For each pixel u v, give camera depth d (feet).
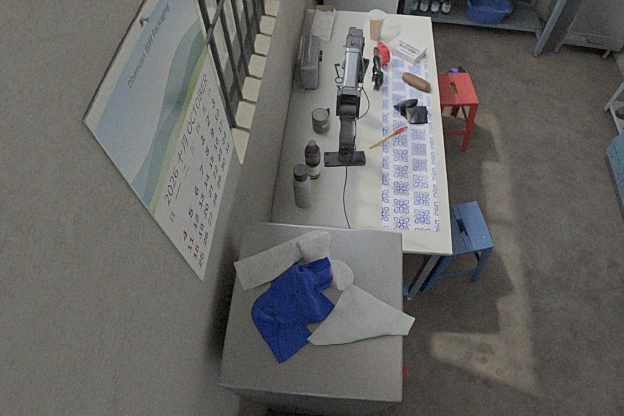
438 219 5.680
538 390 6.735
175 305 2.435
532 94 10.188
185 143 2.380
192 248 2.621
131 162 1.760
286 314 3.055
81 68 1.374
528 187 8.796
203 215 2.801
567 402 6.614
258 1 5.107
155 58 1.897
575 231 8.262
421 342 7.192
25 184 1.148
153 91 1.912
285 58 6.021
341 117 5.084
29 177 1.163
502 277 7.783
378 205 5.794
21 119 1.109
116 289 1.732
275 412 6.614
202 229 2.798
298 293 3.036
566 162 9.138
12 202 1.098
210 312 3.167
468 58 10.809
